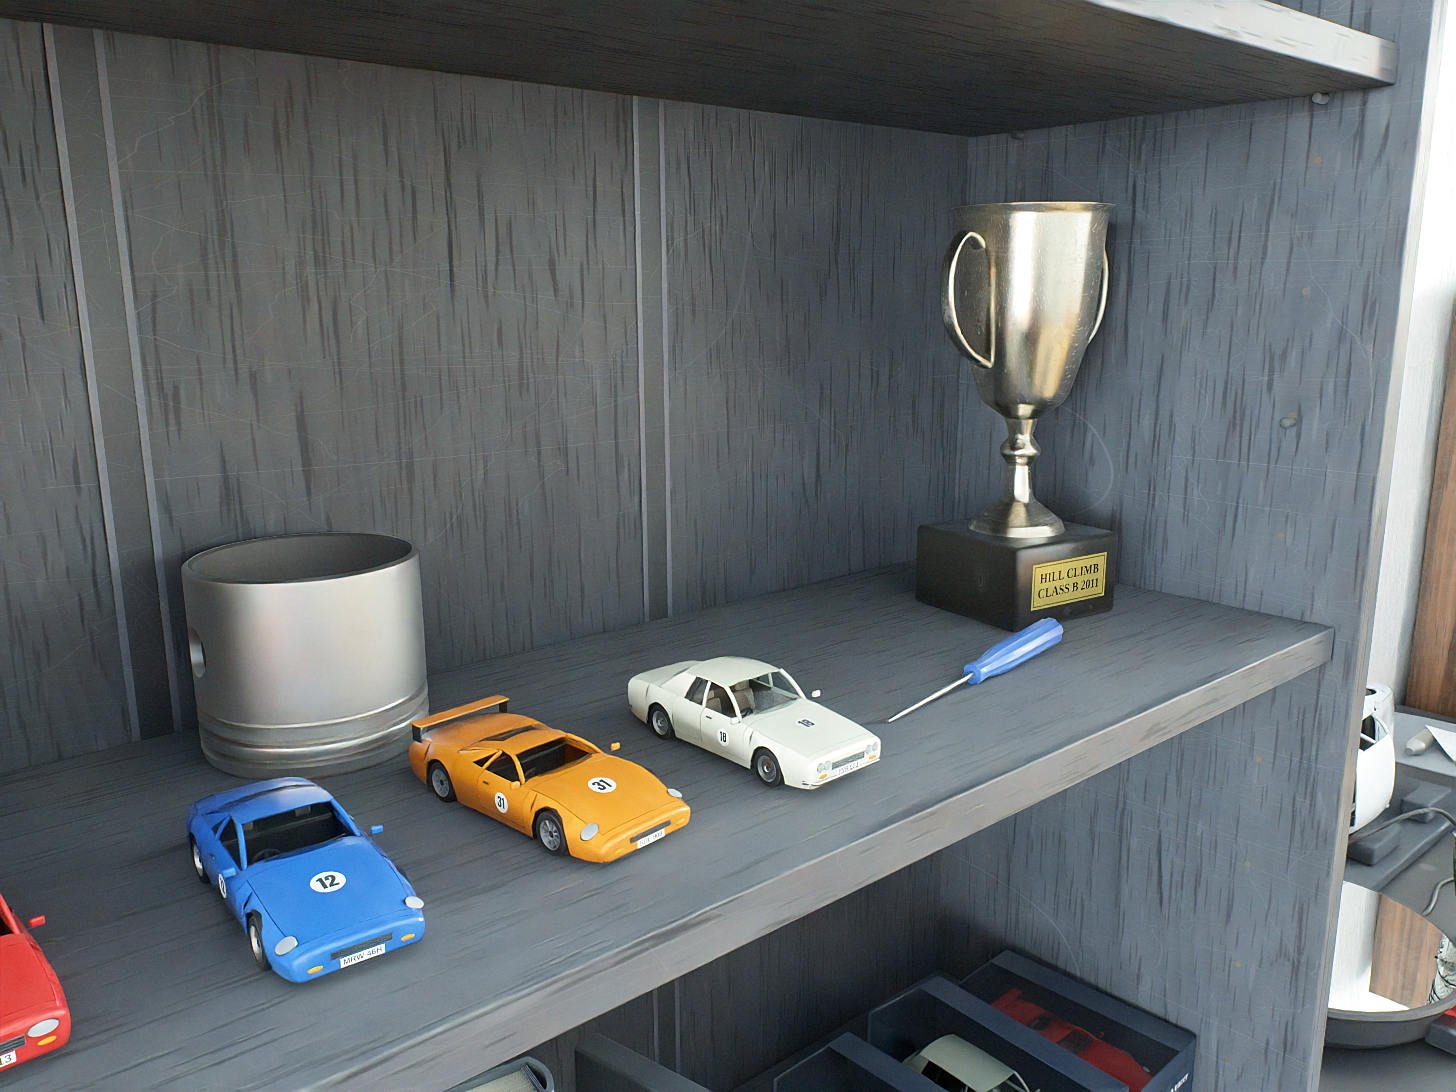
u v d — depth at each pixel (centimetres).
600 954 31.5
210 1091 26.2
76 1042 27.9
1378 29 55.4
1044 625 56.2
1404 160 55.4
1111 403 69.0
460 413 53.7
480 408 54.3
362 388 50.4
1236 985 68.4
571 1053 64.4
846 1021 80.3
